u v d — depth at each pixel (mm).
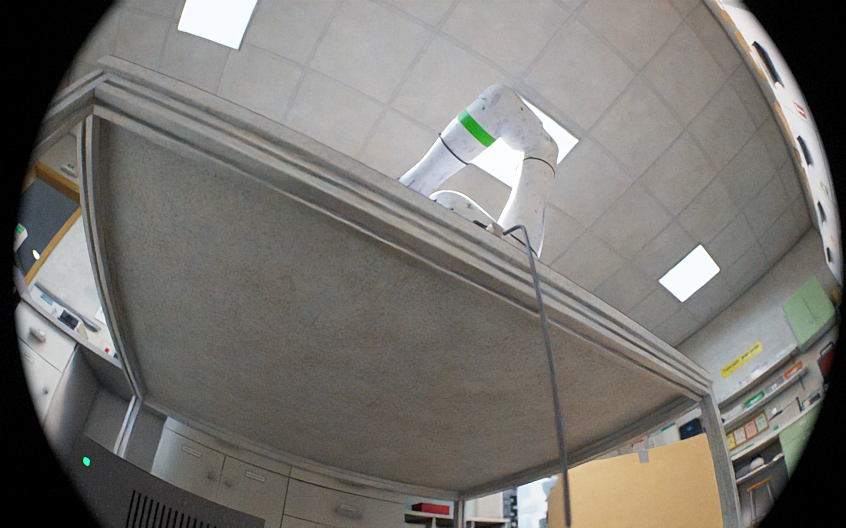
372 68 2036
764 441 1923
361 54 1968
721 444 668
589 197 2602
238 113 394
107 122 359
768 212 2426
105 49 1633
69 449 1041
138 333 769
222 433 1184
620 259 3007
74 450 284
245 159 381
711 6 1332
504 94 872
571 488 1576
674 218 2641
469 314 621
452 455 1143
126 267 589
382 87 2127
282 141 414
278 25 1795
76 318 1305
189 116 364
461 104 2190
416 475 1354
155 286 623
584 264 3074
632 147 2267
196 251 549
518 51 1907
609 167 2406
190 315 681
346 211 431
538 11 1705
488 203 2711
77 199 1996
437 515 1856
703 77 1768
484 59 1963
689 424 3229
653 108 2029
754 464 1966
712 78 1751
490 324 638
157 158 420
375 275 568
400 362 736
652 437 3653
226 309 654
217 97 390
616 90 1993
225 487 1233
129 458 1352
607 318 617
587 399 840
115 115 319
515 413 891
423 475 1349
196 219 501
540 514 4281
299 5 1711
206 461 1256
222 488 1221
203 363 827
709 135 2070
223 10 1651
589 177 2483
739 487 2240
